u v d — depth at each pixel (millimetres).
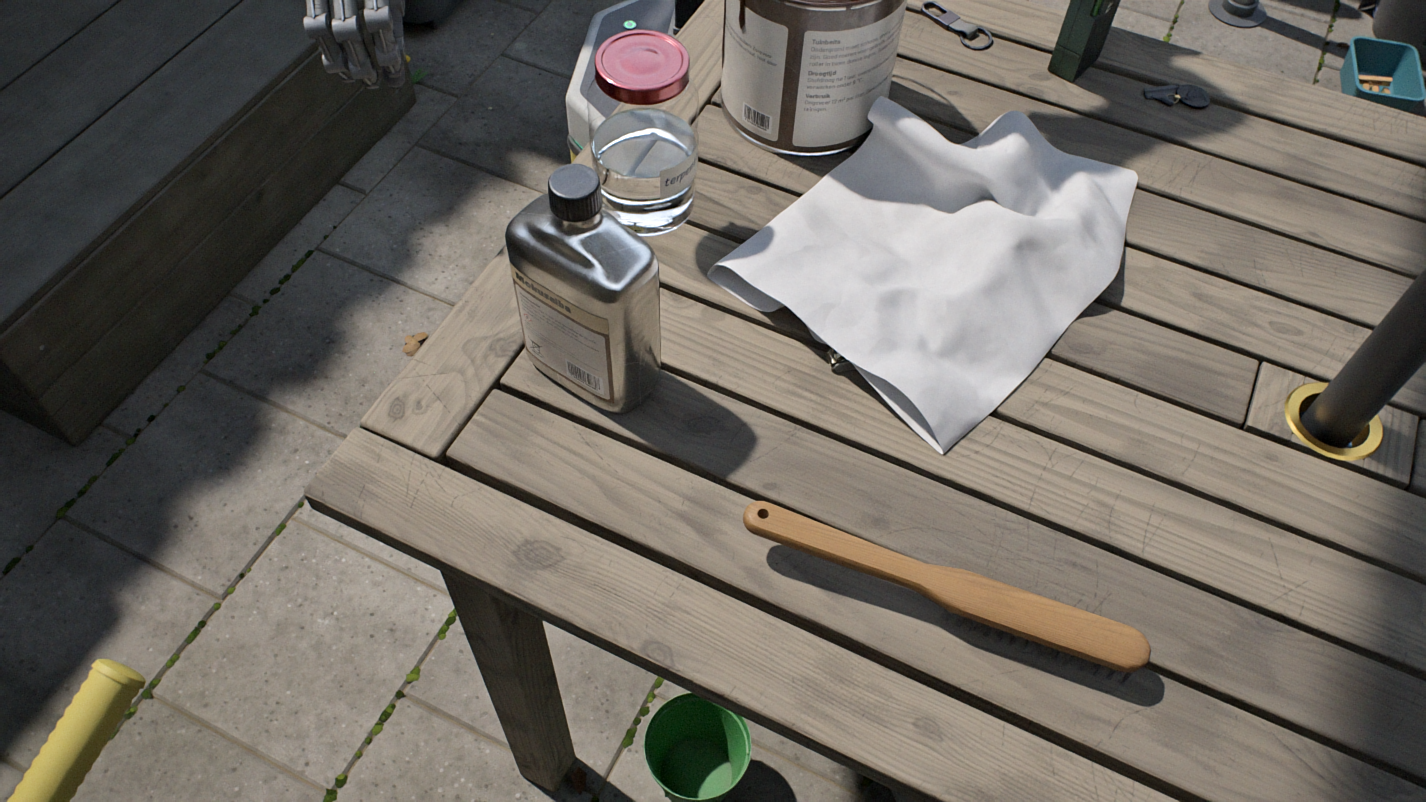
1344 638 724
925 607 730
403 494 770
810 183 955
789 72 902
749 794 1388
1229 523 771
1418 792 667
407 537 751
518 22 2263
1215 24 2307
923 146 897
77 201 1578
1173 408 826
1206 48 2260
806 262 877
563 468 785
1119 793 663
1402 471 799
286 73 1764
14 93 1706
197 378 1737
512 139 2064
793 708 688
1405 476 796
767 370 839
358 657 1481
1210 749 680
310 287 1848
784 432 807
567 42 2229
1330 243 927
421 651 1488
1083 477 790
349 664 1475
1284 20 2319
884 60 919
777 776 1401
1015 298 856
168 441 1669
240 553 1564
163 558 1557
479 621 975
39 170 1612
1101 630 684
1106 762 686
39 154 1631
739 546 753
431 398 817
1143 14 2330
